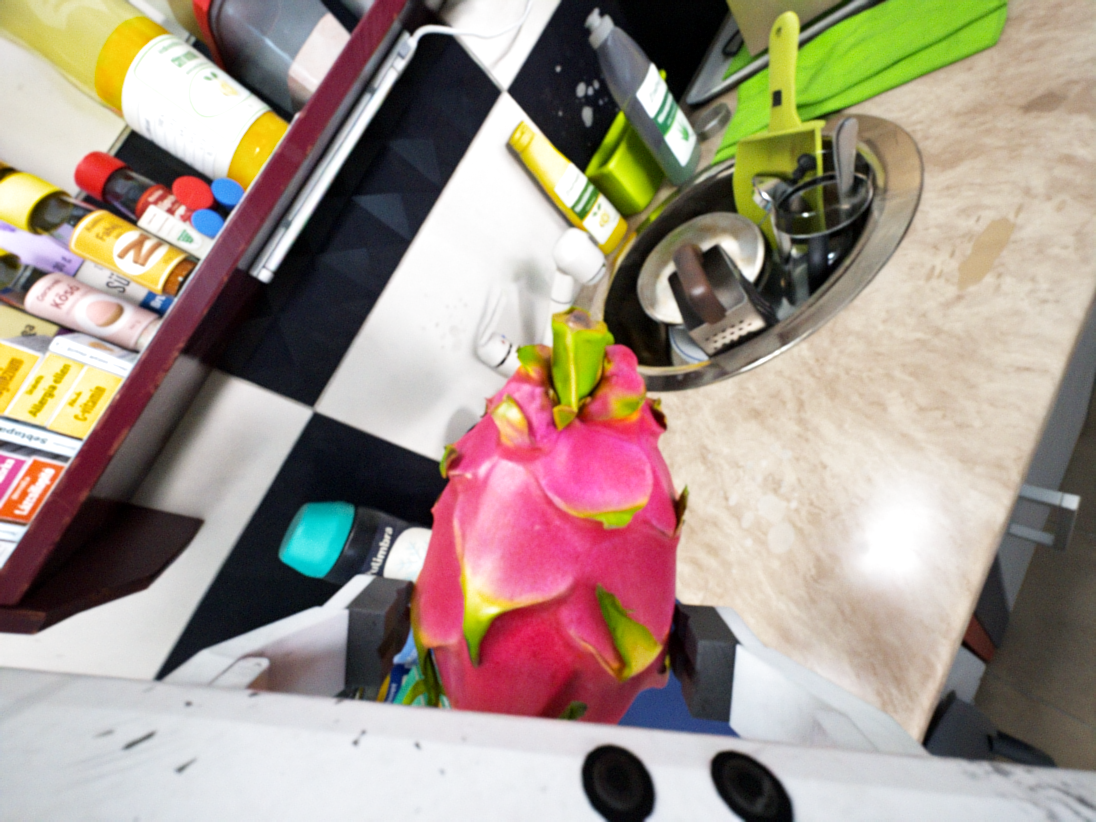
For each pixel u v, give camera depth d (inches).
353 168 20.16
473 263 24.34
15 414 10.80
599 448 3.09
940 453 9.72
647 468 3.12
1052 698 25.91
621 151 24.18
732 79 24.66
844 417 11.71
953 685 18.52
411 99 21.00
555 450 3.05
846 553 10.20
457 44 21.64
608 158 27.37
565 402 2.87
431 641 3.22
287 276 19.59
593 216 25.94
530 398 3.27
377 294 22.02
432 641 3.21
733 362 15.47
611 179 25.35
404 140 21.11
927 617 8.63
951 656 8.50
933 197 12.70
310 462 21.66
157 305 14.97
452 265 23.67
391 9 13.27
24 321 12.12
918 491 9.70
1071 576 27.51
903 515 9.70
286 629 2.83
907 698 8.32
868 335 12.26
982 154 12.18
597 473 3.00
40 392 10.98
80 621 17.87
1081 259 9.41
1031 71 12.22
